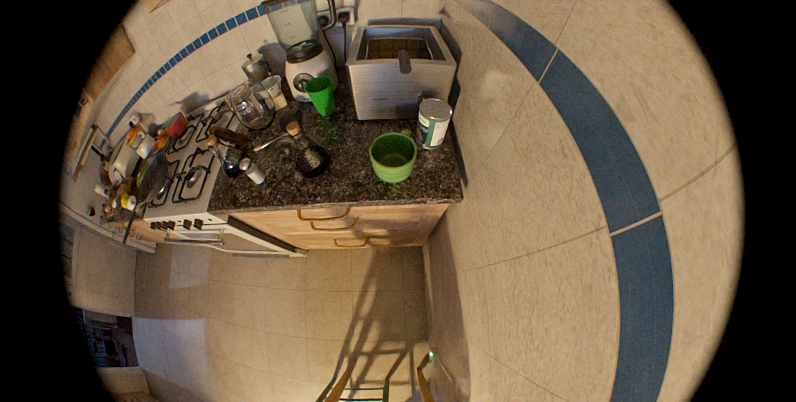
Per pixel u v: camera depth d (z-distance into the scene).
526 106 0.221
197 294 1.084
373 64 0.353
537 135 0.211
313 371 1.000
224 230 0.580
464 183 0.503
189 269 1.147
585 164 0.141
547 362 0.172
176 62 0.317
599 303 0.119
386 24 0.496
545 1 0.106
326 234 0.834
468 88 0.404
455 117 0.522
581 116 0.133
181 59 0.323
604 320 0.108
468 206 0.484
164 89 0.388
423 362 1.061
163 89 0.383
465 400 0.422
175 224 0.476
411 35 0.479
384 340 1.107
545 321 0.196
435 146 0.492
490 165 0.355
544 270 0.212
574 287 0.157
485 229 0.393
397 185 0.461
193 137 0.546
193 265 1.165
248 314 1.094
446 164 0.487
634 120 0.074
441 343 0.766
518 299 0.266
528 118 0.222
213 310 1.062
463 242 0.528
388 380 0.966
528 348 0.219
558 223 0.189
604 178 0.120
